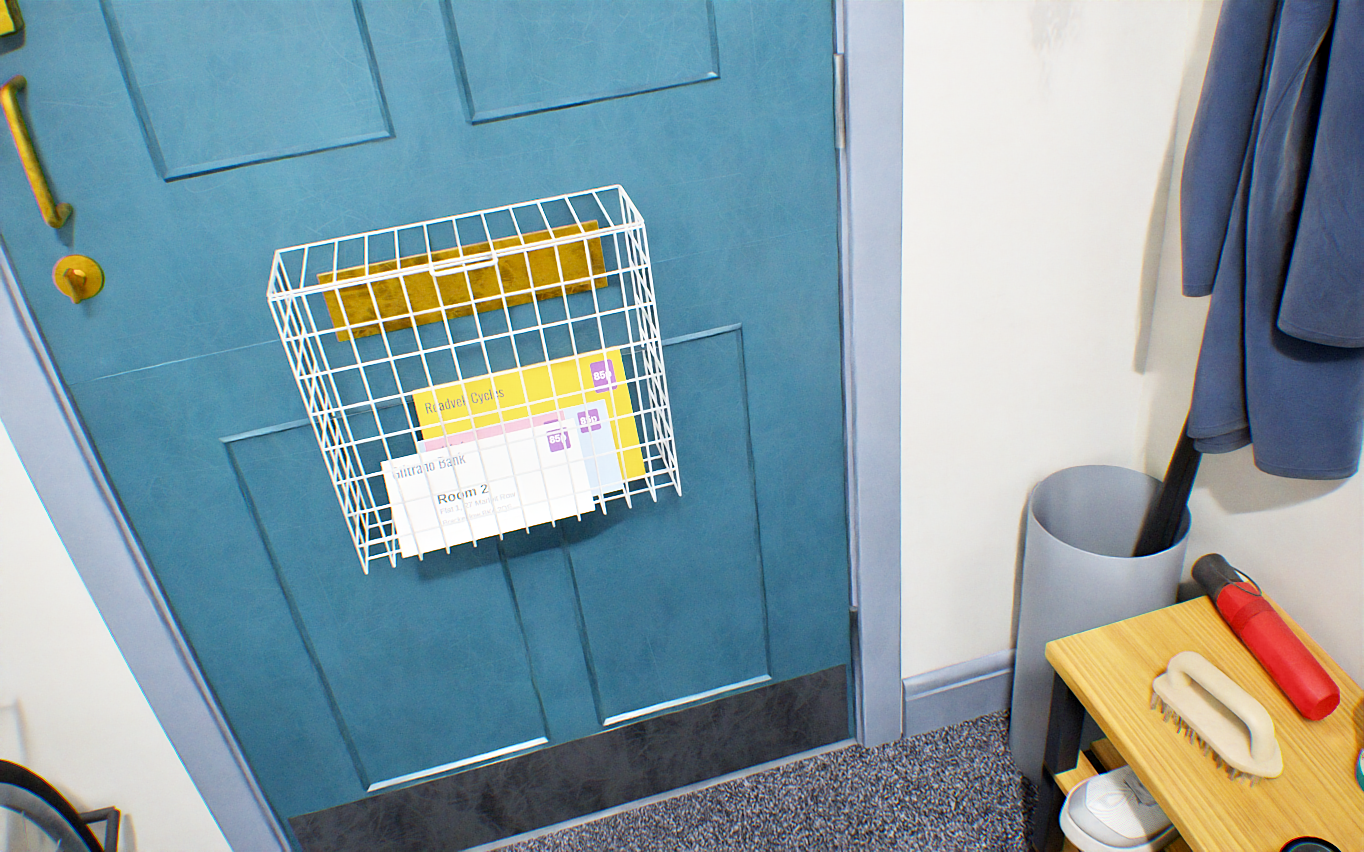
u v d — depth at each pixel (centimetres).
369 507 124.3
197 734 132.3
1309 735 106.0
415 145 104.7
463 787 151.2
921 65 113.3
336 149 103.1
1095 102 120.7
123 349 107.7
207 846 144.6
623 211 113.2
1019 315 133.3
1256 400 107.5
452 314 114.2
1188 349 133.0
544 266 113.7
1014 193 124.2
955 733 167.6
